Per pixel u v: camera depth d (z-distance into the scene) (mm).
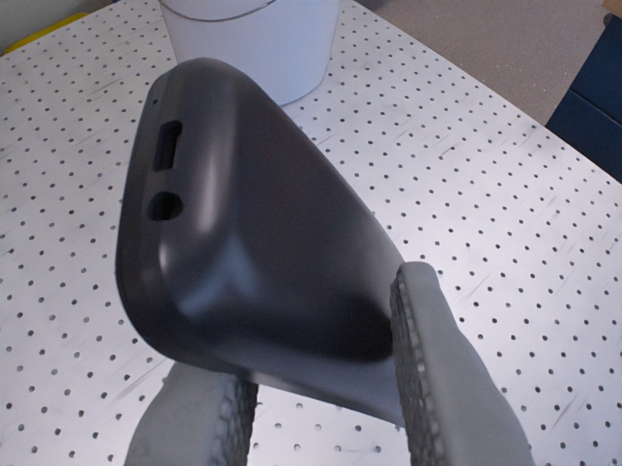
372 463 395
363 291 89
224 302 56
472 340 459
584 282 501
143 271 53
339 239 85
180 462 53
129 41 665
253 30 489
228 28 486
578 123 838
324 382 78
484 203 548
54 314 445
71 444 385
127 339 438
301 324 67
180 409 60
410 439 74
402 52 686
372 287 95
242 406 72
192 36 513
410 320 77
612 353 459
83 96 601
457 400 60
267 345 63
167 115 63
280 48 520
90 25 683
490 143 600
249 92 71
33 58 639
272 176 69
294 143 80
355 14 730
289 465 390
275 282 63
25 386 407
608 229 541
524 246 522
